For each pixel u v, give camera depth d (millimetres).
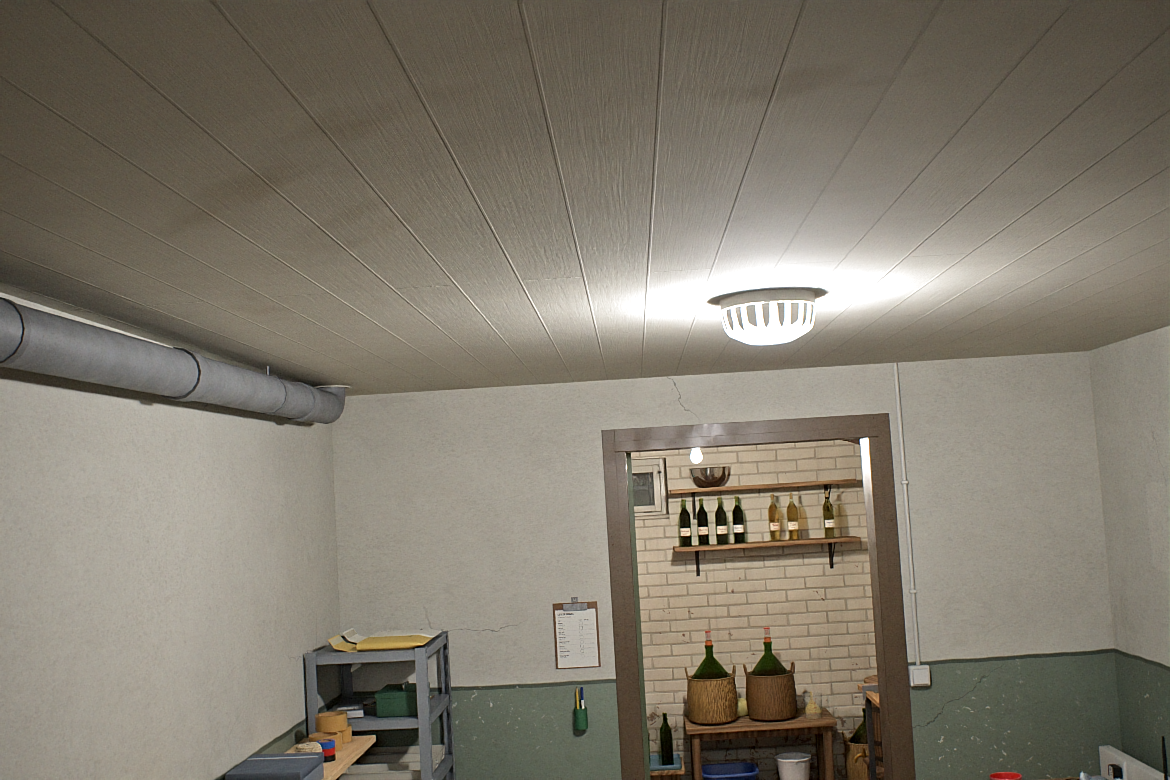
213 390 2847
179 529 2909
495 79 1199
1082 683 4290
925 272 2486
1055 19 1113
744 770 7382
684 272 2333
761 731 7106
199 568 3026
